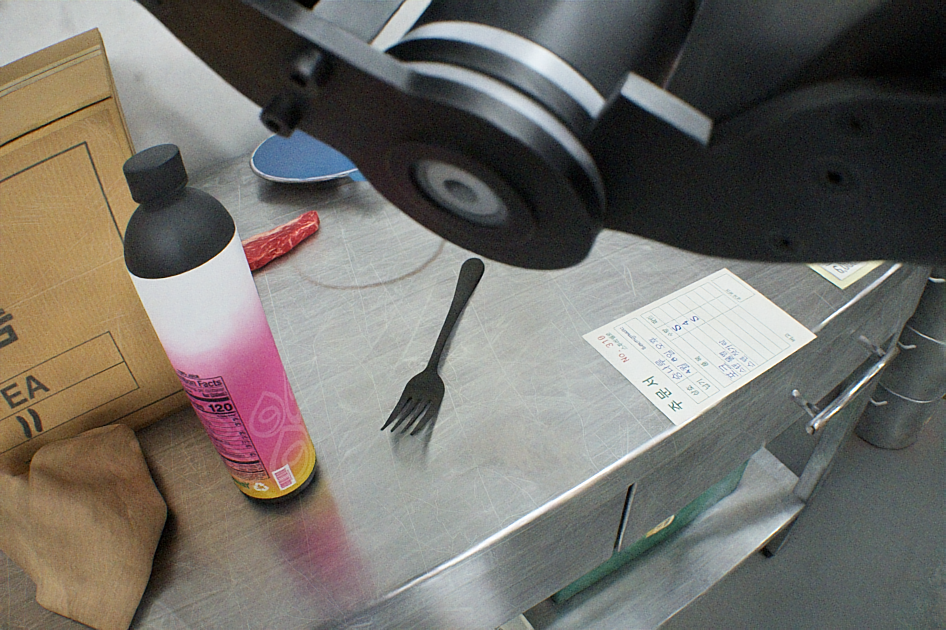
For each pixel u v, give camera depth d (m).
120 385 0.375
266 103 0.132
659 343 0.431
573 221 0.117
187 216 0.241
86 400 0.366
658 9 0.119
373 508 0.348
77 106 0.272
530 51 0.105
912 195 0.074
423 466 0.369
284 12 0.099
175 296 0.249
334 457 0.378
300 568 0.321
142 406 0.393
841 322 0.454
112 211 0.315
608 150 0.106
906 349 1.109
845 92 0.068
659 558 0.956
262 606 0.303
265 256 0.536
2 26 0.489
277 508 0.351
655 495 0.462
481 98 0.101
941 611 0.964
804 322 0.436
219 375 0.281
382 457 0.376
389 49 0.114
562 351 0.433
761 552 1.158
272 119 0.126
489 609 0.422
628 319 0.452
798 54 0.080
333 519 0.344
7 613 0.289
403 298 0.490
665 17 0.121
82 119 0.278
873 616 0.995
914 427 1.234
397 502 0.351
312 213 0.583
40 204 0.287
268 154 0.668
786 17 0.091
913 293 0.622
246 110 0.706
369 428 0.394
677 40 0.129
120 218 0.320
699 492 0.521
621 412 0.388
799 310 0.446
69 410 0.361
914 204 0.075
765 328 0.434
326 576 0.316
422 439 0.384
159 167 0.226
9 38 0.500
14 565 0.316
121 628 0.282
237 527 0.342
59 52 0.412
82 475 0.317
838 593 1.052
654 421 0.380
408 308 0.481
